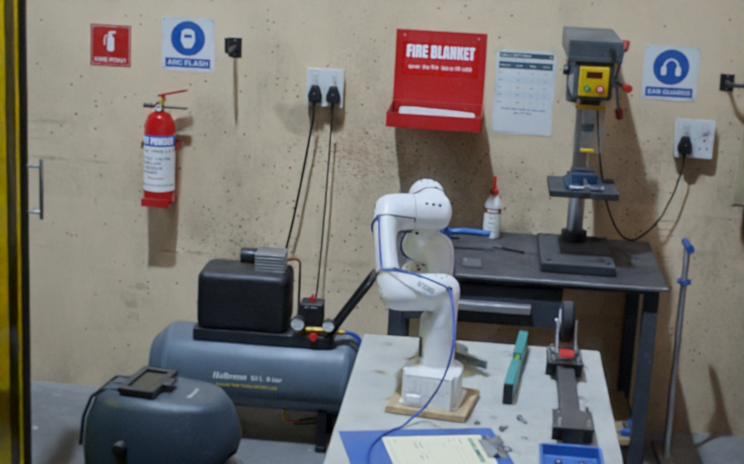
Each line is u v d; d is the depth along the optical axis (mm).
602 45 4230
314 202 4953
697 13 4681
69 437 4708
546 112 4803
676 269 4895
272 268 4606
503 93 4801
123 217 5029
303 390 4605
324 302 4685
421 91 4821
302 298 4697
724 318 4921
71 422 4838
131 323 5123
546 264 4376
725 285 4893
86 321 5137
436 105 4824
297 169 4930
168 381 2684
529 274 4353
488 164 4865
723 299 4905
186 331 4682
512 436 2885
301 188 4945
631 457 4448
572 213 4631
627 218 4867
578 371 3256
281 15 4806
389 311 4404
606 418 3012
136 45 4875
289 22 4809
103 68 4905
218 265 4660
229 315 4605
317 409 4660
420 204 3035
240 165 4945
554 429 2872
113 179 4998
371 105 4852
